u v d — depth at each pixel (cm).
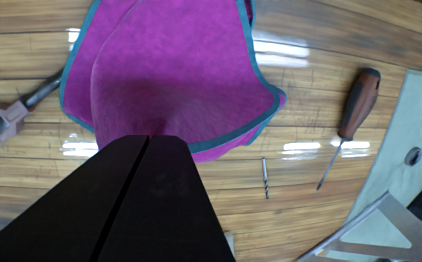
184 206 6.6
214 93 17.8
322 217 30.1
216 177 23.6
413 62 21.7
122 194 7.2
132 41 15.2
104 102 13.4
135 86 14.7
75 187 7.2
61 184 7.3
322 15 18.1
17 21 14.4
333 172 26.4
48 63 16.3
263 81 19.2
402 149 27.3
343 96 22.0
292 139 23.2
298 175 25.5
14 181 20.1
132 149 9.1
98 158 8.6
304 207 28.2
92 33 14.8
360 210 31.3
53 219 6.0
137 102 12.5
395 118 24.6
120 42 14.9
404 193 32.4
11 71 15.9
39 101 16.5
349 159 26.0
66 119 18.5
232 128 15.8
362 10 18.4
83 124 18.8
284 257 32.9
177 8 14.8
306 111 22.0
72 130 19.0
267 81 20.0
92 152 20.2
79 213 6.3
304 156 24.4
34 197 21.3
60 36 15.6
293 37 18.7
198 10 15.2
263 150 23.1
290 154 24.0
